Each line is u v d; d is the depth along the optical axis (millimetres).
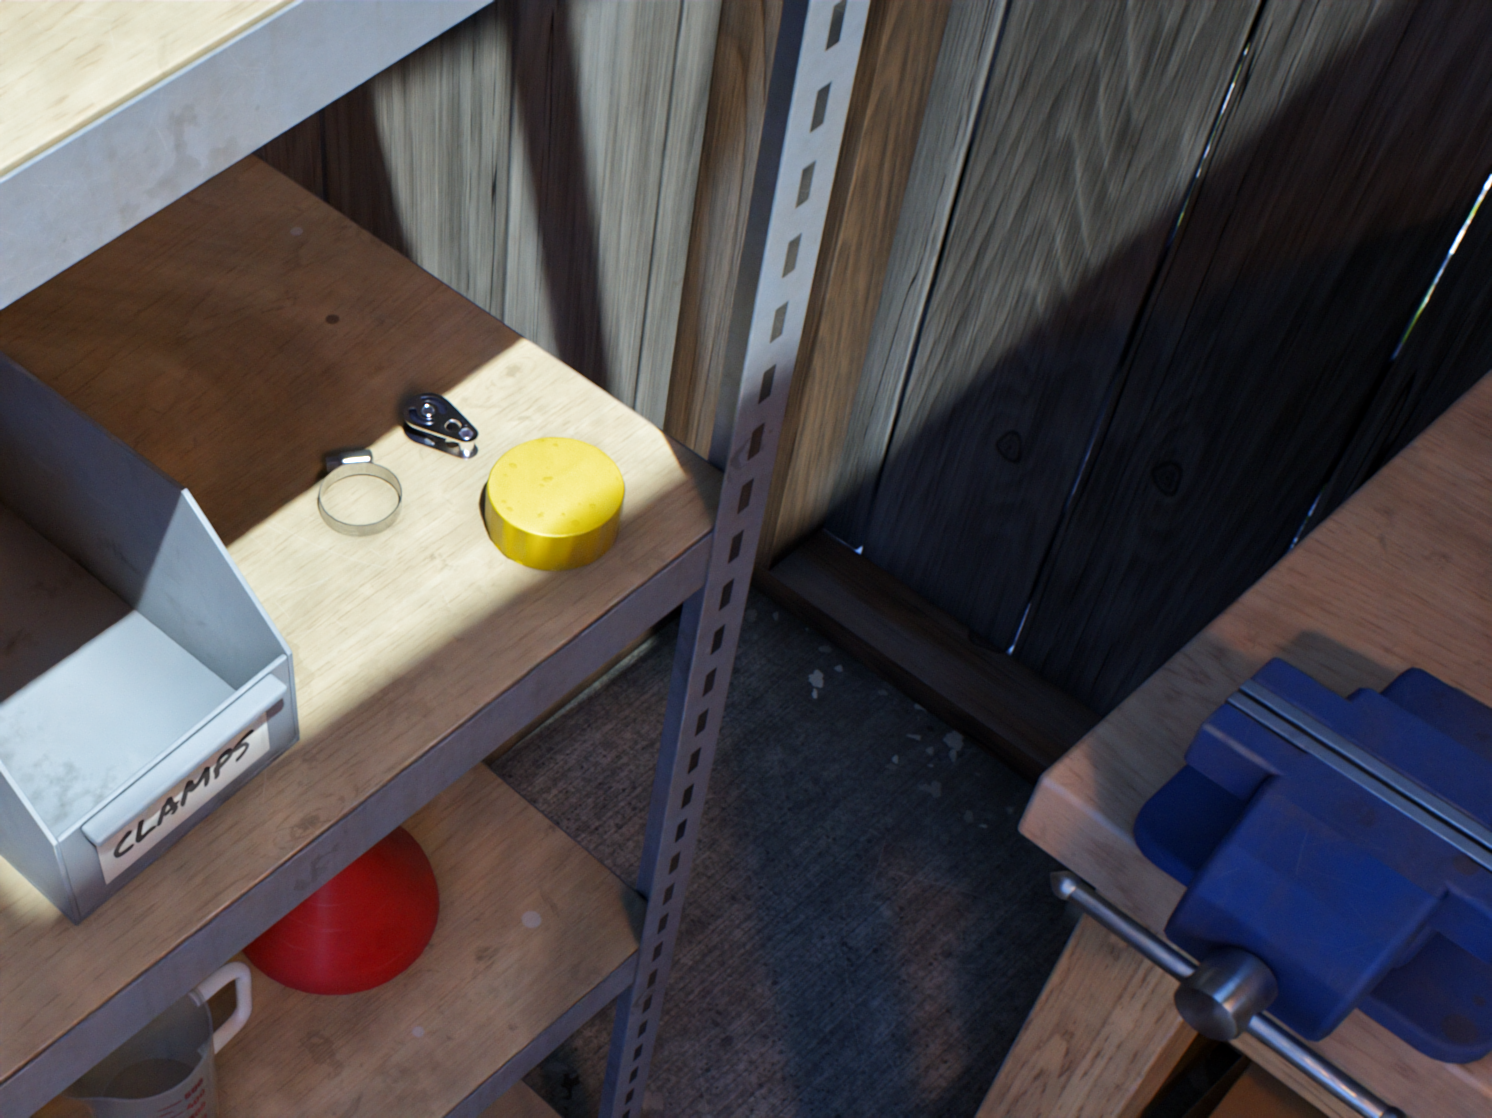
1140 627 1846
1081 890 858
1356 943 789
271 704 859
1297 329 1531
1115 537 1806
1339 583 1000
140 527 907
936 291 1804
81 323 1106
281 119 582
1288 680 822
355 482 1016
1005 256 1717
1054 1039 1150
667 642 2110
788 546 2095
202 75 550
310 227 1133
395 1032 1300
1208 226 1541
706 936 1902
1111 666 1906
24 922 883
